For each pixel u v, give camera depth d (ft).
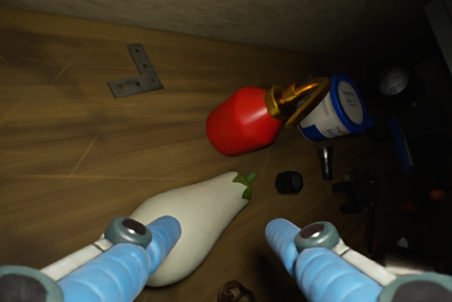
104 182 0.707
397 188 2.096
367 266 0.176
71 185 0.655
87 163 0.693
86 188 0.675
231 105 0.841
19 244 0.561
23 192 0.590
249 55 1.327
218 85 1.113
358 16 1.512
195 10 0.962
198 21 1.036
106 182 0.711
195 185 0.731
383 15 1.626
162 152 0.848
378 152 2.157
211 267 0.848
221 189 0.756
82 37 0.781
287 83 1.499
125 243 0.220
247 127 0.815
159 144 0.849
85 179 0.679
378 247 1.616
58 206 0.625
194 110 0.987
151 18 0.924
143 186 0.775
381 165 2.118
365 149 1.990
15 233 0.562
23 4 0.697
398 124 2.458
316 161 1.467
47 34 0.718
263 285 0.968
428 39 2.672
